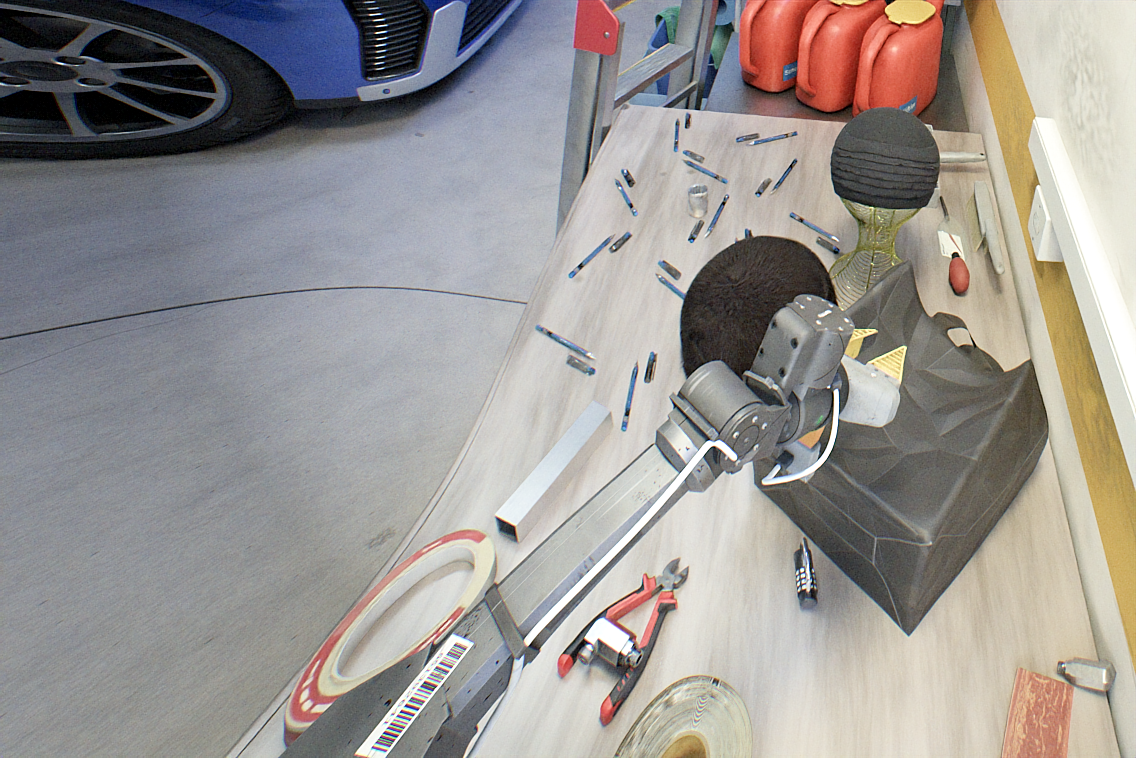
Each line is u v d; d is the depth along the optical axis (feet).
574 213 4.631
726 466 1.756
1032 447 3.418
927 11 6.674
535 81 10.872
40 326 6.877
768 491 3.297
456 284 7.362
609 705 2.462
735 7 9.712
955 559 3.050
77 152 8.270
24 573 5.593
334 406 6.121
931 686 2.717
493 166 9.083
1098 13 3.738
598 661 2.592
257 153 8.525
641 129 5.515
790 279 3.786
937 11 7.051
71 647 5.279
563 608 1.459
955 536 2.920
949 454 3.029
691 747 2.404
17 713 5.138
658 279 4.295
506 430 3.262
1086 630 3.010
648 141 5.408
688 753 2.417
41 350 6.711
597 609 2.719
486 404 3.348
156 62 7.944
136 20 7.722
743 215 4.916
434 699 1.354
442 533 2.870
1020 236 4.880
